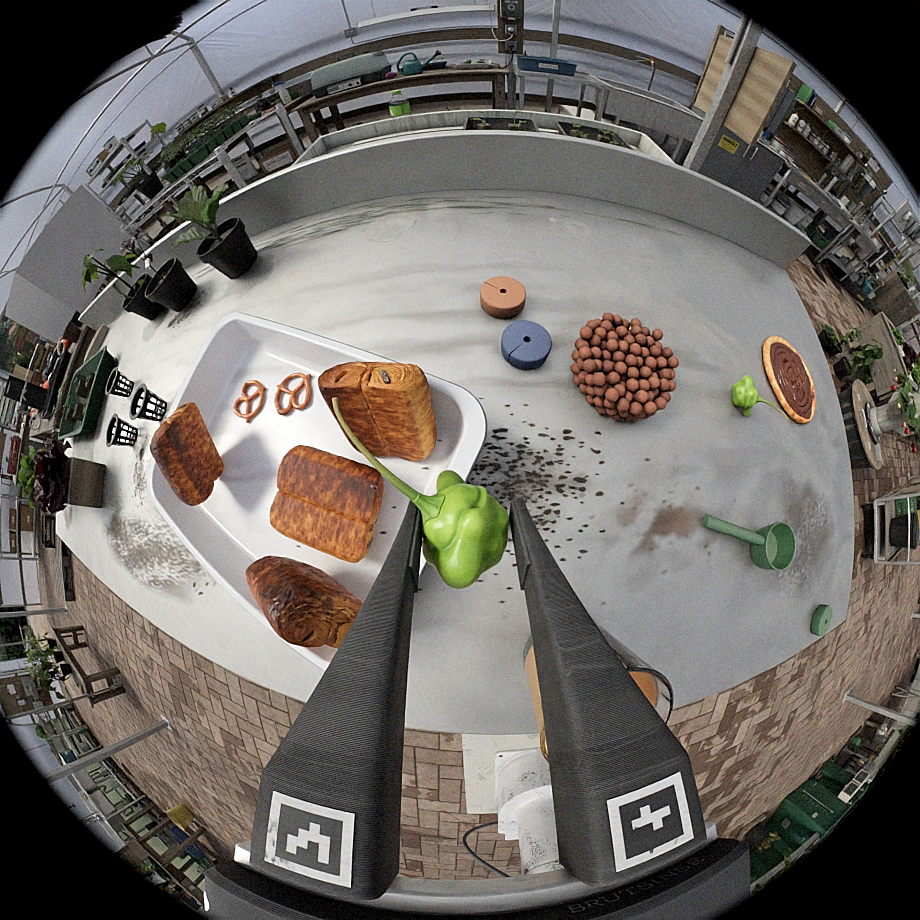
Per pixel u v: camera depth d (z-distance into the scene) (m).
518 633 0.223
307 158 0.595
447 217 0.319
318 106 0.924
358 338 0.287
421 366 0.274
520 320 0.257
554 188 0.315
